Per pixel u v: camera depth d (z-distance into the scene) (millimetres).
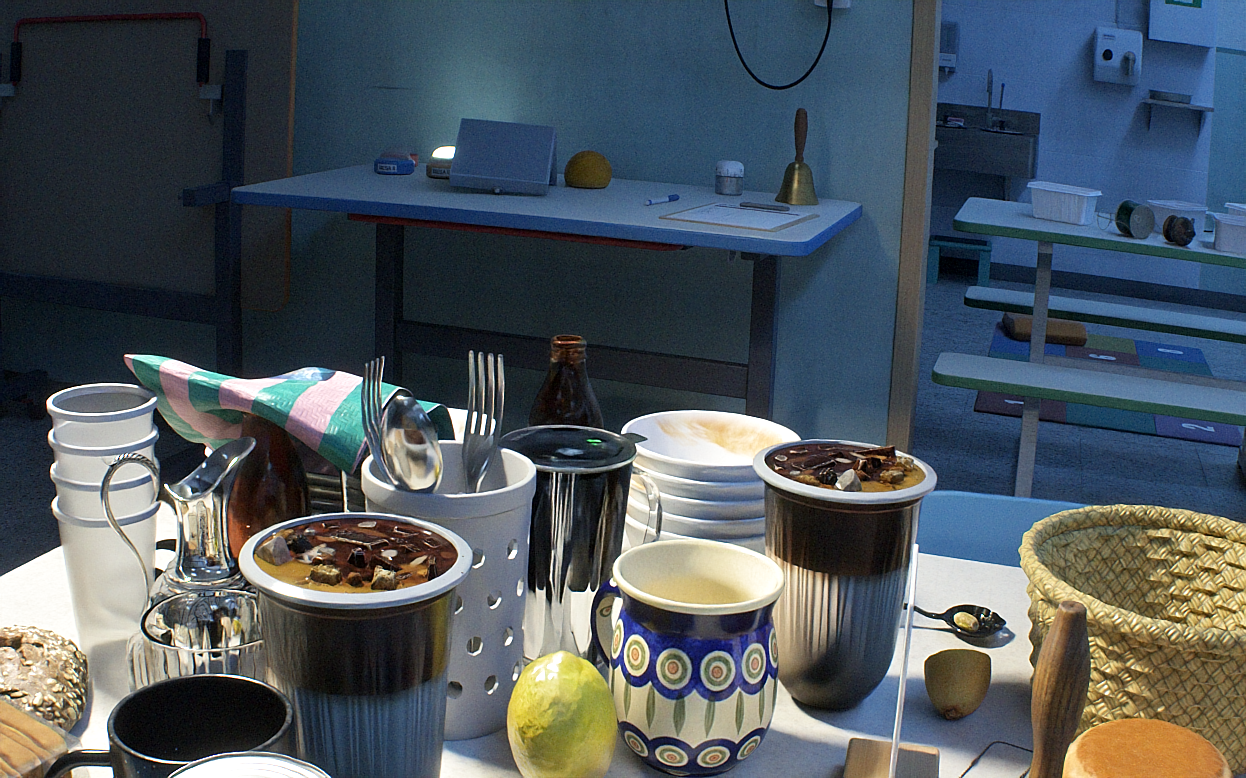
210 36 3133
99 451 781
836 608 797
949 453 3903
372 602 593
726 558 800
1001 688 873
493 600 847
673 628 723
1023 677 889
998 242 7002
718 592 802
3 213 3435
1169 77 6546
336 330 3464
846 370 3047
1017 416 4328
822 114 2965
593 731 692
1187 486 3677
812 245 2330
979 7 6819
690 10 3021
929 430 4131
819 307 3043
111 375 3749
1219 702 724
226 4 3106
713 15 3006
